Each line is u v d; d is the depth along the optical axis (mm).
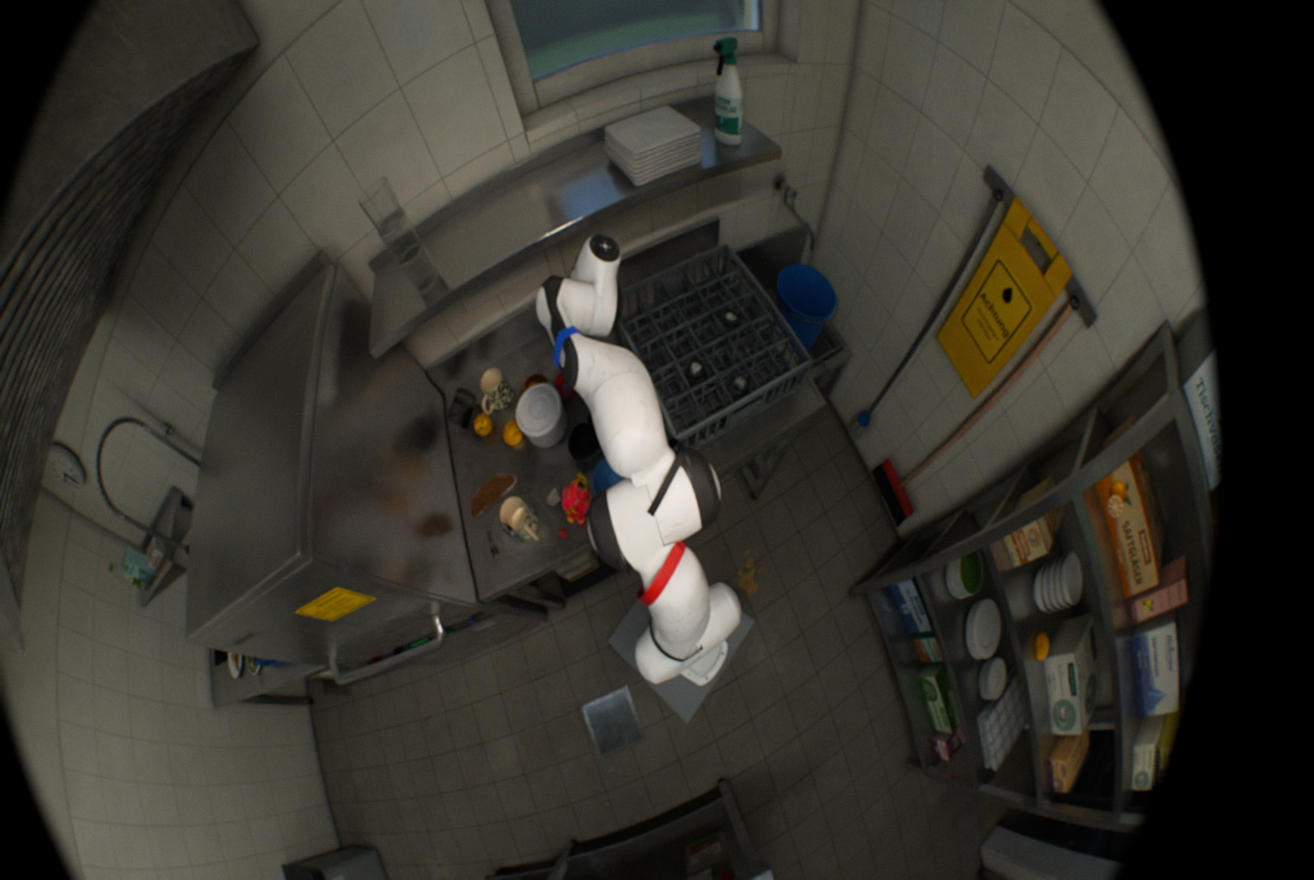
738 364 1000
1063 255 296
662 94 804
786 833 1174
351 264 821
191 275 507
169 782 523
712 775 1386
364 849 1395
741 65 775
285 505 472
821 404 1011
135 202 196
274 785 1233
